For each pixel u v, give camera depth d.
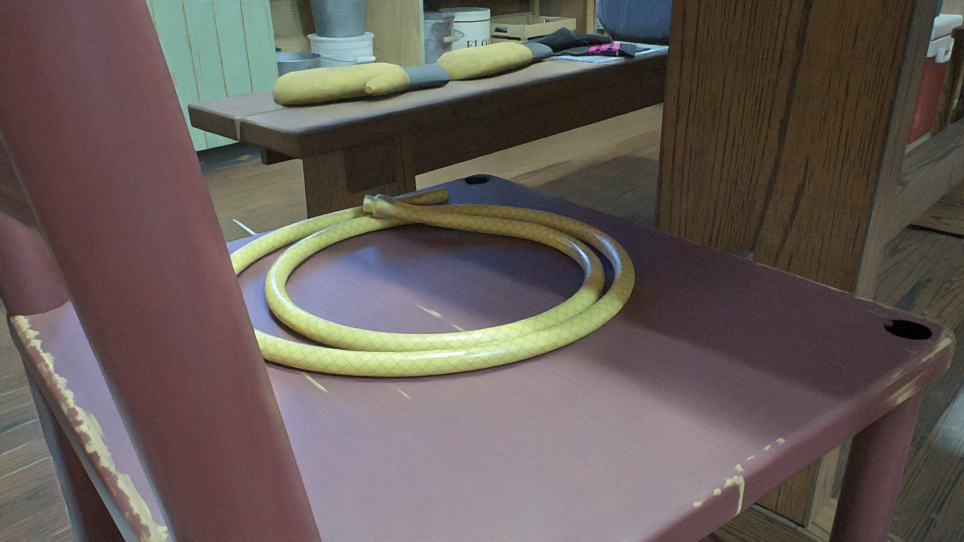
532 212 0.636
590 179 2.300
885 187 0.689
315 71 1.160
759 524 0.860
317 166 1.291
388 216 0.622
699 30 0.737
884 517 0.510
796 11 0.671
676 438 0.371
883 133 0.653
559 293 0.522
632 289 0.526
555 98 1.391
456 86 1.273
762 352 0.446
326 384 0.418
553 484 0.340
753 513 0.861
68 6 0.133
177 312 0.163
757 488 0.359
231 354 0.176
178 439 0.175
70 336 0.472
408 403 0.400
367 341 0.439
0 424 1.168
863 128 0.663
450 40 3.126
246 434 0.184
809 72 0.679
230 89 2.321
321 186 1.301
